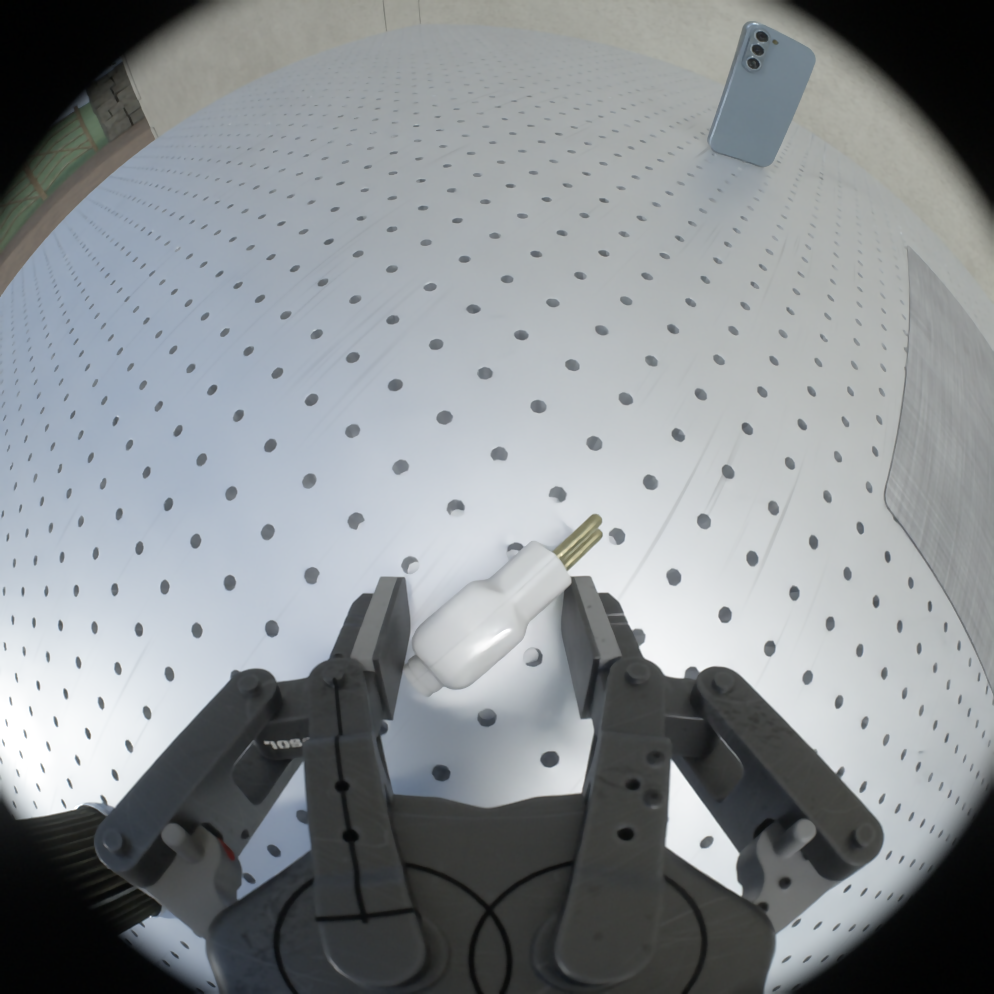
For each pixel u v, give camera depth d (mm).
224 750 57
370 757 57
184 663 126
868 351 181
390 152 229
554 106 264
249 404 160
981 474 156
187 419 159
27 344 190
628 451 155
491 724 126
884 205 282
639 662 84
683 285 185
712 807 66
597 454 154
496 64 321
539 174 216
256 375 165
